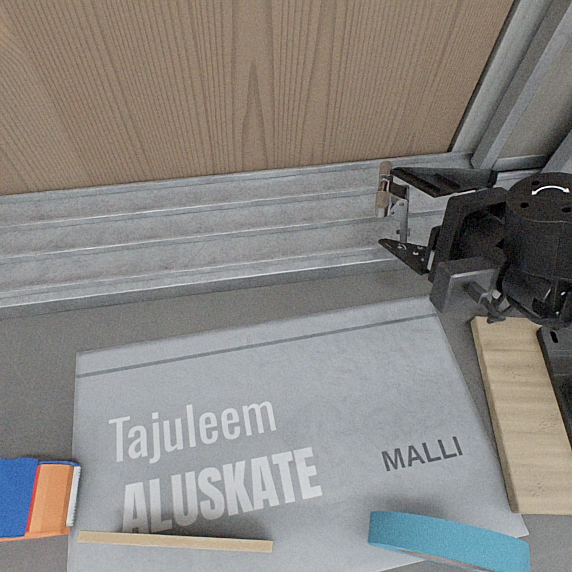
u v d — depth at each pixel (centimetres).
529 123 58.5
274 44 47.9
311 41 48.3
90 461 46.6
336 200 62.4
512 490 45.2
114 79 48.4
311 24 46.7
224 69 49.5
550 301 37.8
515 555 33.3
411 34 49.5
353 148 63.0
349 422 49.5
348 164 64.5
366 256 57.6
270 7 44.6
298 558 42.8
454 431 49.4
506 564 32.6
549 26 47.9
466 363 53.6
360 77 53.2
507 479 46.2
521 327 54.3
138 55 46.5
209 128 56.0
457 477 47.0
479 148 63.8
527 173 64.9
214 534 43.6
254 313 56.2
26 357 52.3
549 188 34.4
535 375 51.2
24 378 51.0
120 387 50.8
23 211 59.7
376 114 58.4
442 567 42.8
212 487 45.7
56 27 42.9
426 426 49.6
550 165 61.5
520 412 48.9
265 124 56.9
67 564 41.9
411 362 53.4
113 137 54.8
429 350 54.3
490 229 42.7
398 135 62.2
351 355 53.6
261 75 50.8
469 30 50.2
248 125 56.6
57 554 42.4
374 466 47.3
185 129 55.5
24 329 54.1
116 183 61.3
